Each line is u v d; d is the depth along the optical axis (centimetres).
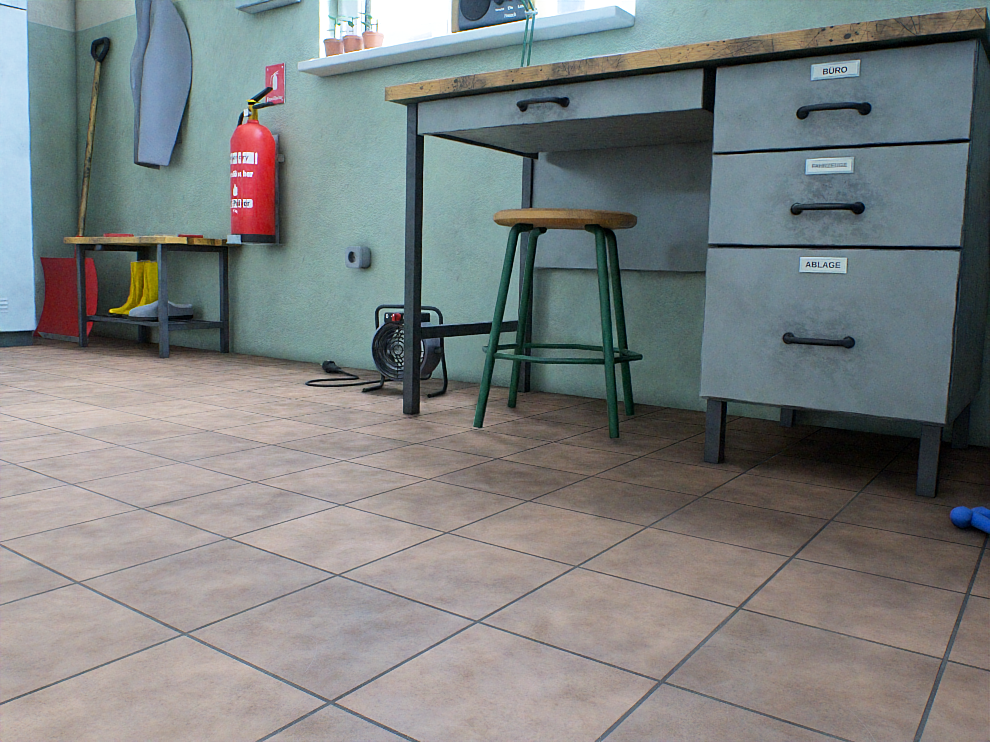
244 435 168.8
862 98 132.5
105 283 374.0
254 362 293.1
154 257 349.5
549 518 117.8
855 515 122.6
